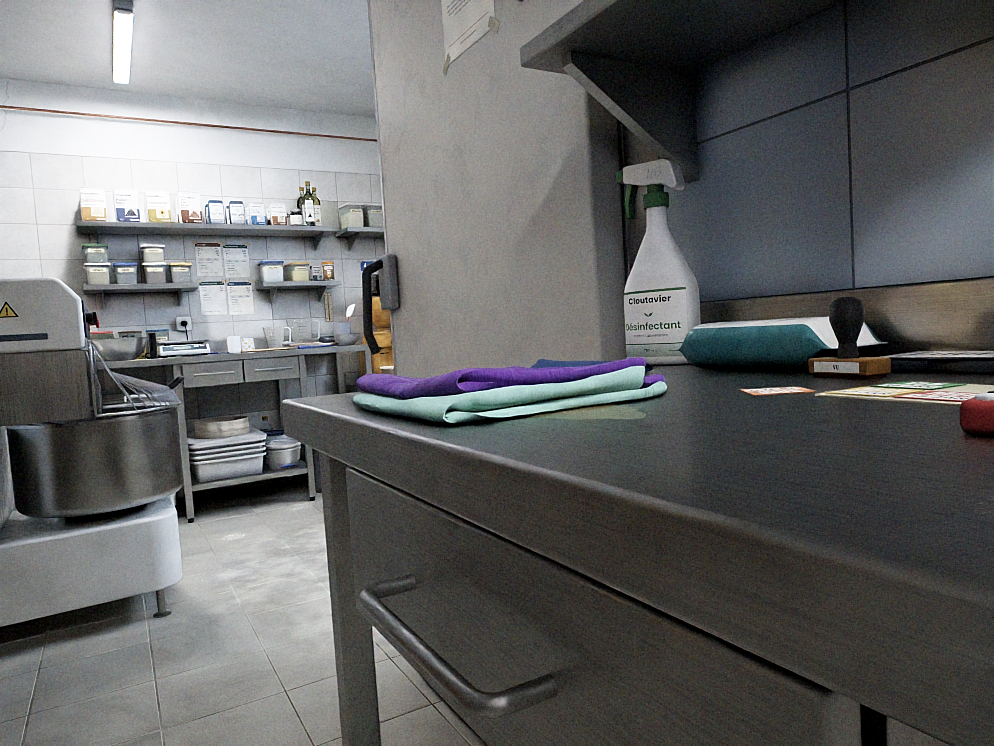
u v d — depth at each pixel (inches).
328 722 65.60
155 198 153.69
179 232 161.94
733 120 34.59
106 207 149.26
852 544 6.81
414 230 63.64
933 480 9.06
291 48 141.49
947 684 5.90
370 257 189.75
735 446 12.25
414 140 61.89
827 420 14.48
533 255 46.52
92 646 86.01
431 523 15.99
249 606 95.96
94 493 89.24
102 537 89.44
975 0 24.84
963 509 7.72
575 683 11.25
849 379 22.48
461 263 55.91
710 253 36.65
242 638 85.62
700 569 8.34
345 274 186.27
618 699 10.27
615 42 31.85
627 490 9.60
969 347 25.15
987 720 5.64
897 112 27.57
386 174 68.49
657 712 9.51
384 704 68.18
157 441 95.33
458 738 61.70
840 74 29.50
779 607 7.37
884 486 8.91
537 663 12.28
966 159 25.54
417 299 64.42
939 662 5.94
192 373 142.70
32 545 85.34
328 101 174.32
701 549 8.30
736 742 8.28
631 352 35.94
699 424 15.02
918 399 16.46
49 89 151.45
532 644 12.37
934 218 26.70
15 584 84.48
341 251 185.58
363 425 19.32
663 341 34.28
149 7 120.94
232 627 89.16
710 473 10.27
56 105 152.22
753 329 27.57
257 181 174.10
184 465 143.05
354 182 186.94
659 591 9.03
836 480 9.38
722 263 36.00
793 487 9.15
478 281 53.65
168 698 72.00
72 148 153.90
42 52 136.29
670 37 31.68
